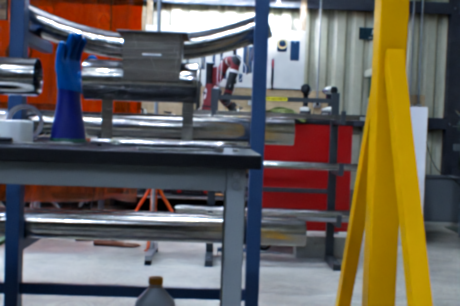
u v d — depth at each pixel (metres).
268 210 4.188
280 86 6.920
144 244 4.696
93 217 2.406
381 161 1.596
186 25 7.054
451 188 6.522
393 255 1.606
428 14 7.079
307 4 6.927
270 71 6.911
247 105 6.938
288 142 2.403
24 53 2.305
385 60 1.579
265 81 2.315
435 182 6.513
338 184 4.561
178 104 6.920
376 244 1.604
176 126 2.373
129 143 1.552
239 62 6.495
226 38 2.425
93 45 2.418
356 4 6.940
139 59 1.668
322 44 7.060
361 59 7.077
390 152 1.596
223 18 7.062
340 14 7.052
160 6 4.155
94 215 2.415
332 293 3.457
